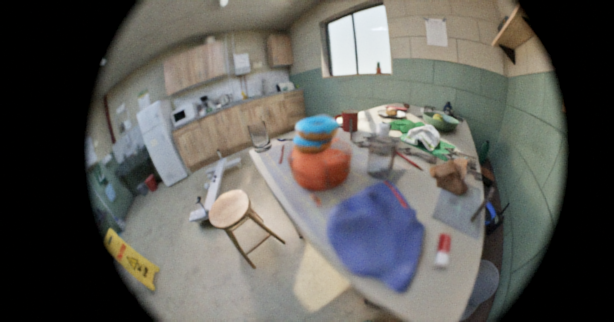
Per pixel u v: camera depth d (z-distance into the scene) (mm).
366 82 1571
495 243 177
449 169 236
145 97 832
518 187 190
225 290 413
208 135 1750
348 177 346
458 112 866
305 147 297
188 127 1455
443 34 632
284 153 492
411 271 119
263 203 1195
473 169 271
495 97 490
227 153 2130
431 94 1028
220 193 1302
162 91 1124
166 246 480
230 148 2096
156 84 959
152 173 1250
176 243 574
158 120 977
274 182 354
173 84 1139
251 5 1058
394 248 157
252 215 650
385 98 1467
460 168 235
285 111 2620
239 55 1848
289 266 672
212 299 306
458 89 783
